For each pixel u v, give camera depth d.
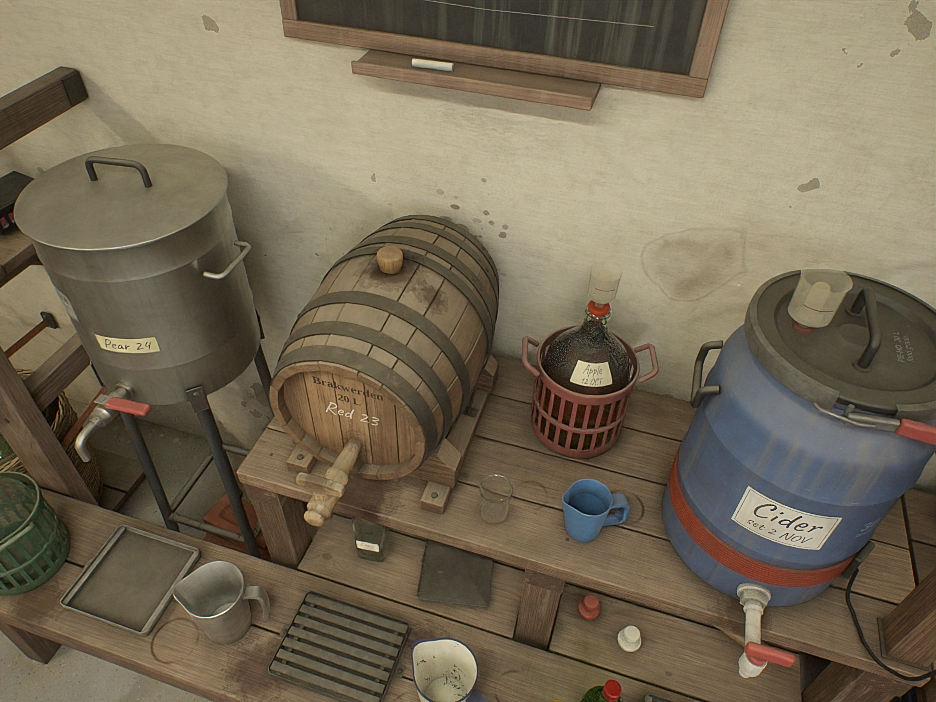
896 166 1.068
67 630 1.413
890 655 1.087
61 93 1.402
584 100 1.051
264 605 1.359
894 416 0.841
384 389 1.027
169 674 1.359
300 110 1.329
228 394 2.069
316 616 1.424
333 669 1.348
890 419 0.814
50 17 1.365
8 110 1.298
